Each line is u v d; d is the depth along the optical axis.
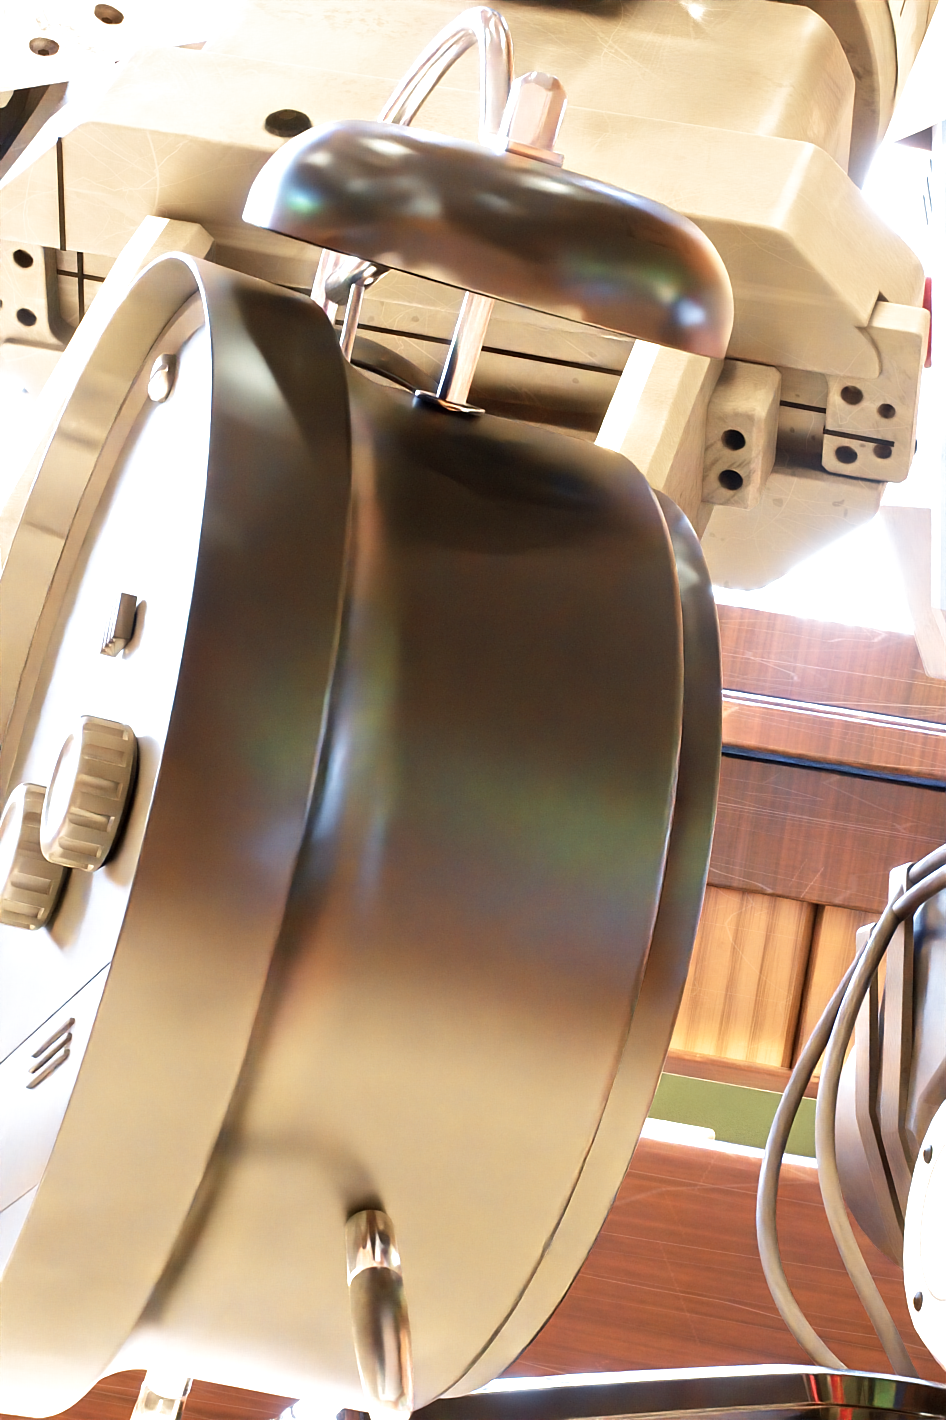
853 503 0.473
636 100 0.482
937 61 0.626
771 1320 1.345
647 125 0.471
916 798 2.068
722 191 0.459
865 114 0.528
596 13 0.500
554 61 0.490
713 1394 0.580
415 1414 0.504
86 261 0.490
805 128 0.484
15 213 0.481
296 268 0.475
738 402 0.458
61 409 0.445
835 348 0.460
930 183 1.149
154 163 0.471
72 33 0.714
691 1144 1.357
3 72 0.731
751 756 2.116
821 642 2.146
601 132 0.470
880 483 0.472
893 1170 1.135
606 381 0.479
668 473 0.439
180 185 0.472
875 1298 1.038
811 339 0.460
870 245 0.466
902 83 0.546
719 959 2.096
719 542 0.482
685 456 0.448
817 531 0.477
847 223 0.464
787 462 0.475
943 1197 1.022
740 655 2.152
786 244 0.453
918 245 1.150
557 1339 1.356
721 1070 1.990
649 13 0.500
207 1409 1.375
